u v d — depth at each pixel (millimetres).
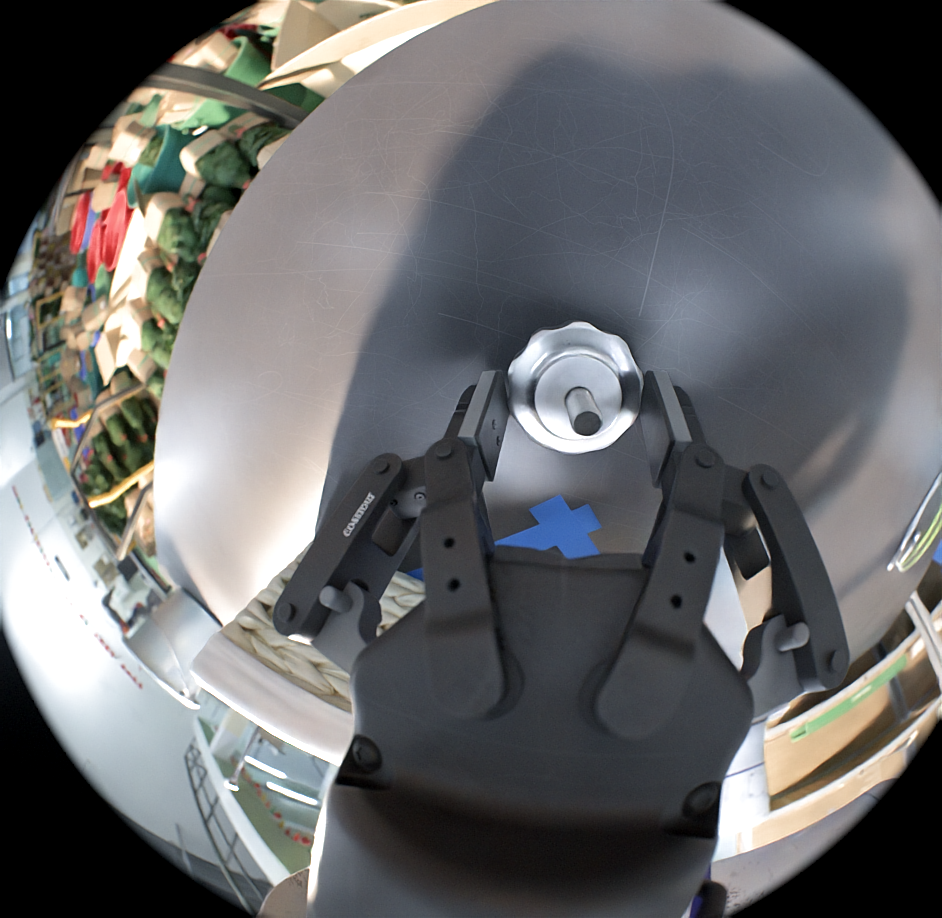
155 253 426
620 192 83
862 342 75
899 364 65
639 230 89
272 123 355
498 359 127
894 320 55
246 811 1007
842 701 355
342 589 67
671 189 76
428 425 148
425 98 66
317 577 63
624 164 75
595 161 77
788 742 561
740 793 214
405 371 136
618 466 142
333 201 96
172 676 320
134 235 394
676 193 77
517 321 118
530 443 144
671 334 108
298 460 175
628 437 134
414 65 53
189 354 148
